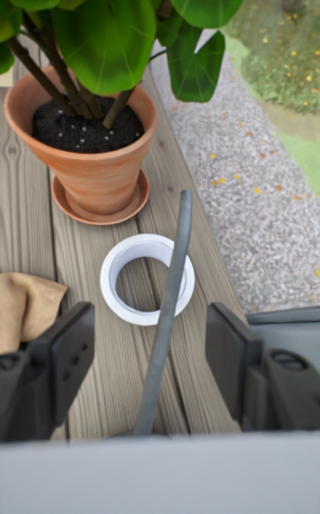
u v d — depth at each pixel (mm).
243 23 2578
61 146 168
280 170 1620
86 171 164
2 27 103
